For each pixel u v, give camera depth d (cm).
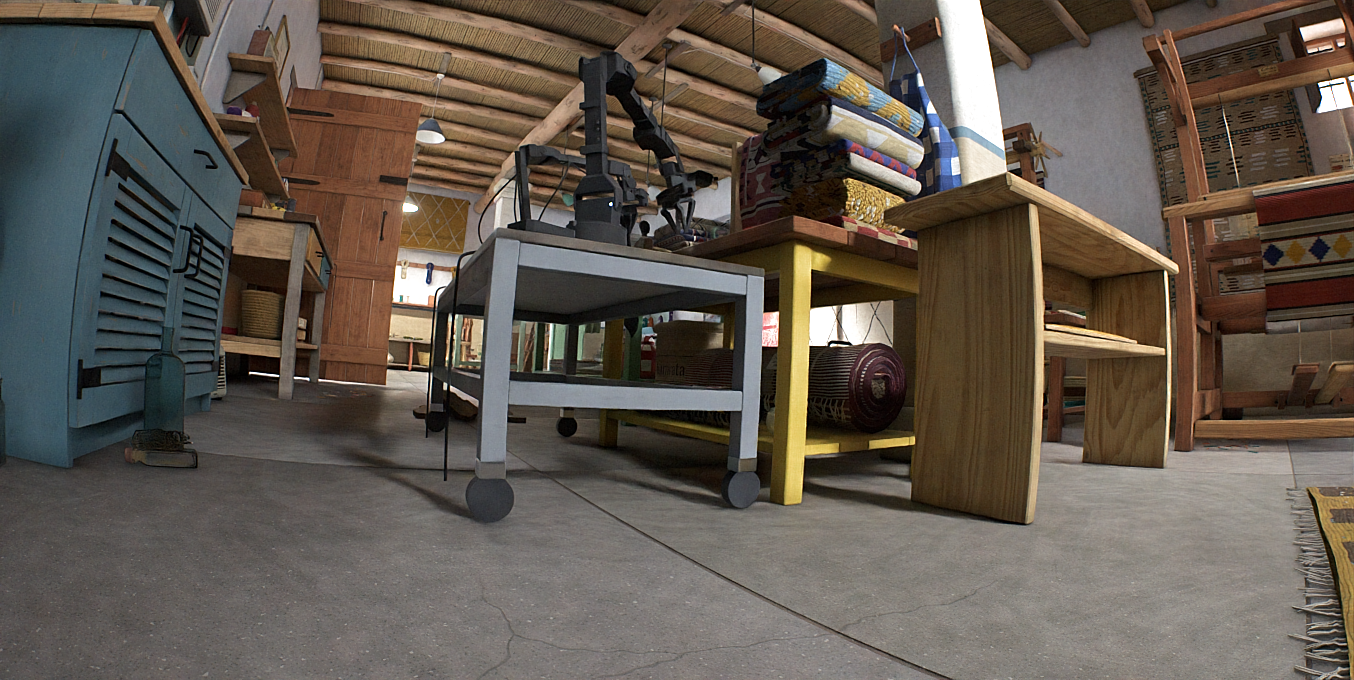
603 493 102.8
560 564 61.8
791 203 130.4
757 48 443.5
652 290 124.6
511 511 83.7
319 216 346.2
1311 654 18.5
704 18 406.3
